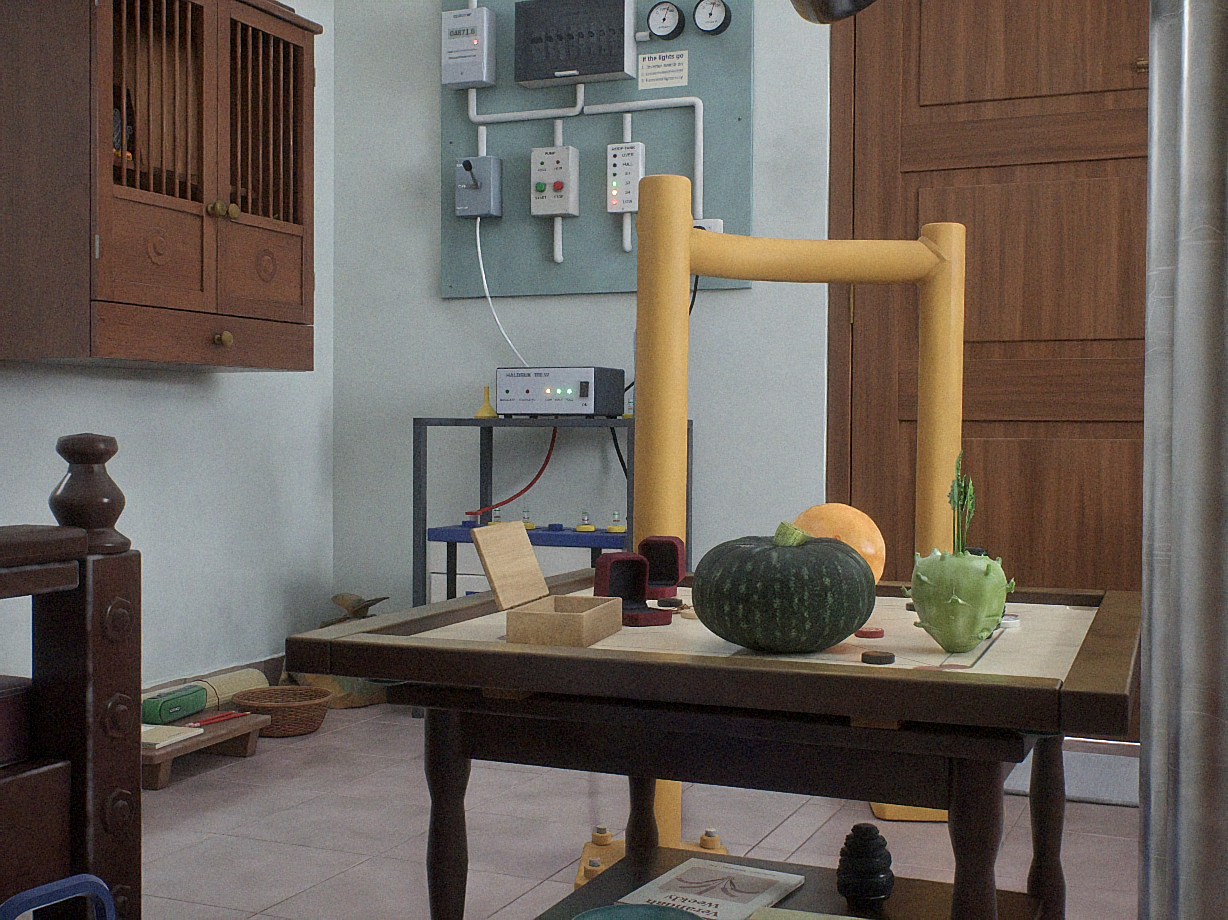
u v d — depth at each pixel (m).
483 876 2.265
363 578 4.004
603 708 1.316
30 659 3.034
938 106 3.381
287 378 3.839
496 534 1.465
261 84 3.210
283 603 3.836
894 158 3.413
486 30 3.742
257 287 3.210
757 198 3.543
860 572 1.350
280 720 3.245
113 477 3.251
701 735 1.319
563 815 2.624
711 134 3.566
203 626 3.540
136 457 3.318
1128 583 3.227
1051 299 3.282
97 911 0.840
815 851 2.411
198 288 3.028
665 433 2.177
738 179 3.540
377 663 1.317
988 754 1.182
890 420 3.427
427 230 3.906
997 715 1.120
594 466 3.725
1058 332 3.277
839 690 1.164
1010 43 3.308
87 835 1.259
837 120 3.462
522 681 1.265
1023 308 3.306
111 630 1.274
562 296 3.753
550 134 3.737
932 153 3.379
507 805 2.692
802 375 3.506
